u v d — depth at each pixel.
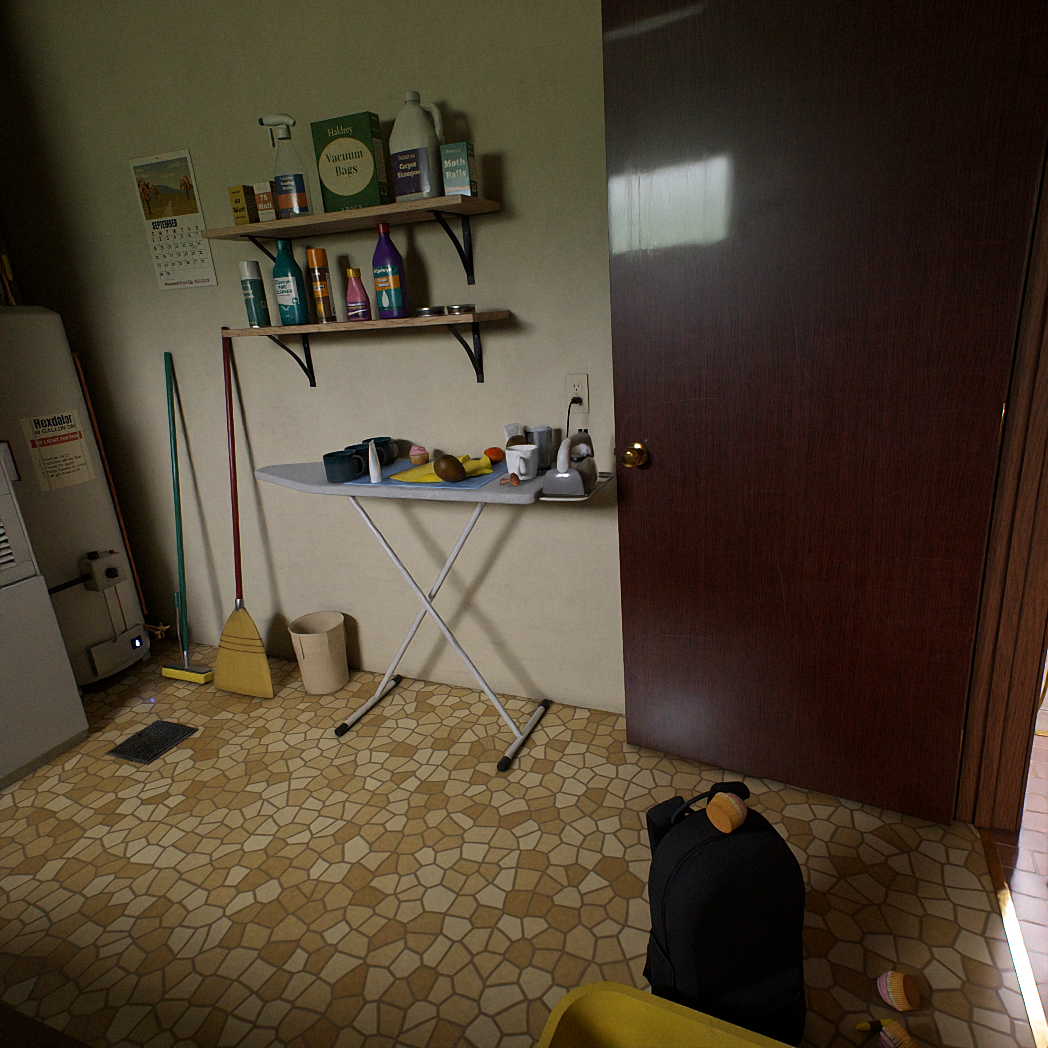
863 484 1.627
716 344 1.688
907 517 1.605
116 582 2.707
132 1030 1.446
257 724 2.466
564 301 2.000
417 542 2.477
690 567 1.896
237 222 2.178
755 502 1.758
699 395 1.744
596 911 1.616
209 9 2.164
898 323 1.500
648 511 1.905
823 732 1.858
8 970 1.610
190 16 2.197
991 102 1.331
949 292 1.443
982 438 1.492
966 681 1.653
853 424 1.599
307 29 2.060
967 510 1.545
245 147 2.261
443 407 2.265
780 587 1.794
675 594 1.942
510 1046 1.348
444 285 2.133
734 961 1.214
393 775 2.136
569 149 1.871
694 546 1.872
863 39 1.391
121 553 2.833
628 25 1.577
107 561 2.669
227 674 2.682
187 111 2.305
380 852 1.840
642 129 1.625
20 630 2.234
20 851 1.967
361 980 1.501
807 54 1.439
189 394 2.691
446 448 2.309
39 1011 1.508
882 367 1.538
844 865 1.695
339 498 2.557
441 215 1.906
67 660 2.373
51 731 2.341
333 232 2.210
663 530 1.901
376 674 2.737
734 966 1.216
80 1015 1.489
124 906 1.748
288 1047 1.382
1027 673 1.638
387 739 2.316
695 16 1.512
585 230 1.917
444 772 2.130
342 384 2.395
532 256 1.997
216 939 1.631
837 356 1.573
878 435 1.582
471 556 2.403
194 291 2.525
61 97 2.490
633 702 2.119
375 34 1.985
